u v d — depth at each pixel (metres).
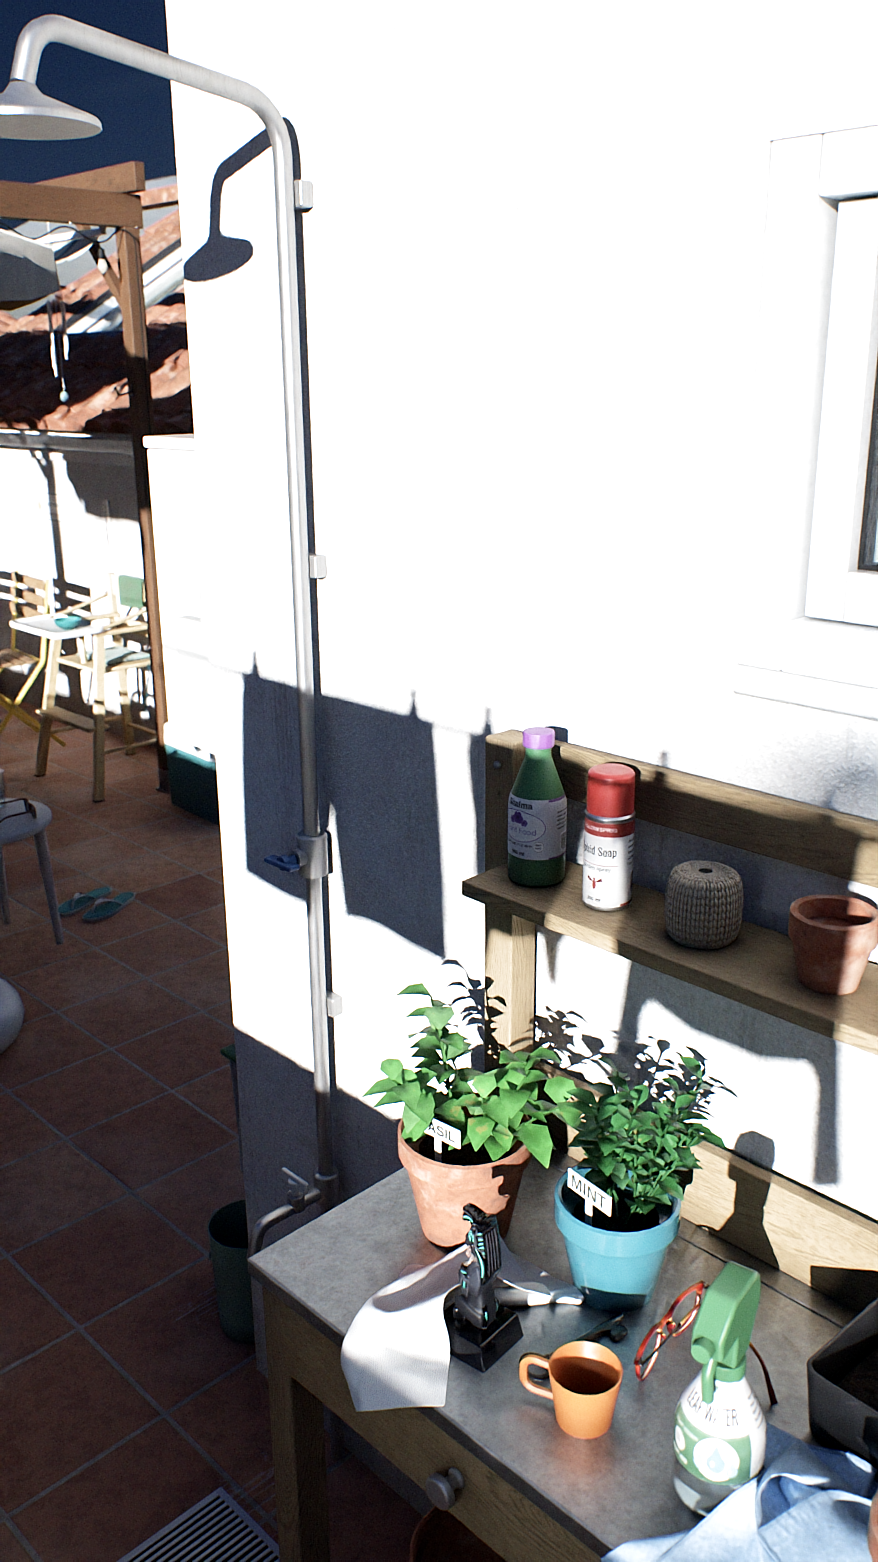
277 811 1.877
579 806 1.441
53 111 1.231
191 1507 2.051
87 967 3.922
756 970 1.189
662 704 1.324
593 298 1.272
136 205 4.865
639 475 1.280
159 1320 2.456
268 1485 2.090
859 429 1.125
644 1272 1.266
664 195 1.189
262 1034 2.051
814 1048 1.285
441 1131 1.340
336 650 1.692
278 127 1.482
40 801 5.452
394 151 1.418
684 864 1.254
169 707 2.257
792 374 1.137
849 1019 1.098
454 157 1.358
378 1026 1.817
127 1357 2.365
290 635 1.757
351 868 1.778
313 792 1.747
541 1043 1.577
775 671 1.222
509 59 1.279
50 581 6.589
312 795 1.748
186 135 1.673
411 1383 1.199
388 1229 1.417
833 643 1.168
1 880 4.170
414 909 1.697
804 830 1.205
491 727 1.514
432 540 1.514
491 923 1.511
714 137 1.139
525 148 1.290
